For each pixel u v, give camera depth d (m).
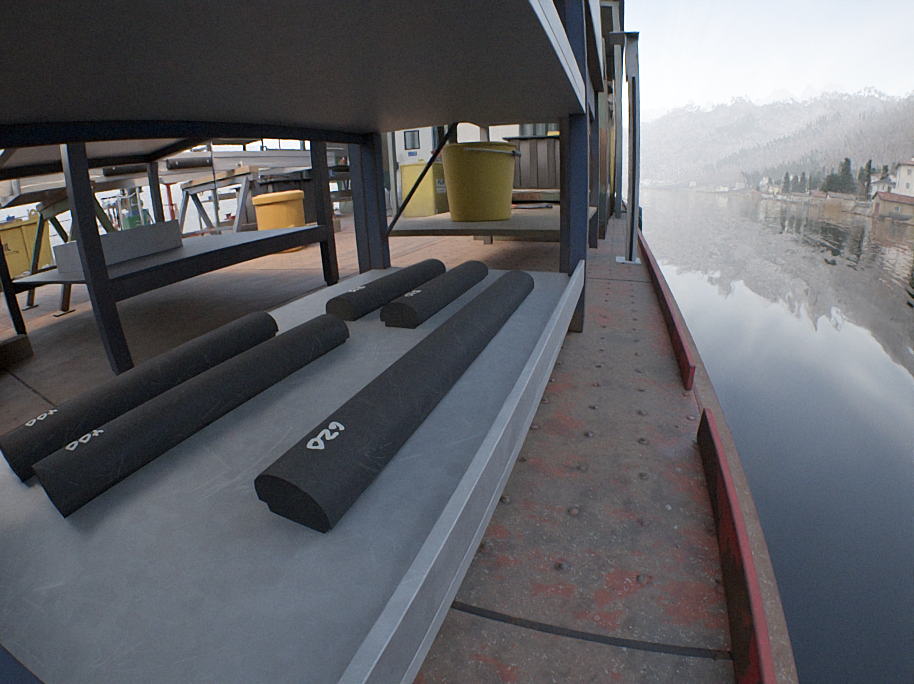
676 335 0.783
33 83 0.214
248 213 3.096
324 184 1.353
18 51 0.162
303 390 0.430
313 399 0.411
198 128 0.519
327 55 0.351
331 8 0.247
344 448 0.270
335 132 0.830
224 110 0.492
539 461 0.504
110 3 0.158
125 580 0.186
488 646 0.278
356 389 0.429
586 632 0.281
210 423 0.365
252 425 0.363
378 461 0.285
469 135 4.210
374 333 0.592
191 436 0.343
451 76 0.476
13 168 1.051
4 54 0.157
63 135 0.334
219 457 0.314
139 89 0.319
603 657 0.258
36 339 1.127
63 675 0.121
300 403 0.403
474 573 0.349
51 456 0.237
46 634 0.139
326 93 0.503
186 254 0.962
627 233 1.667
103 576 0.185
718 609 0.278
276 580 0.203
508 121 1.869
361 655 0.131
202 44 0.260
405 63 0.408
